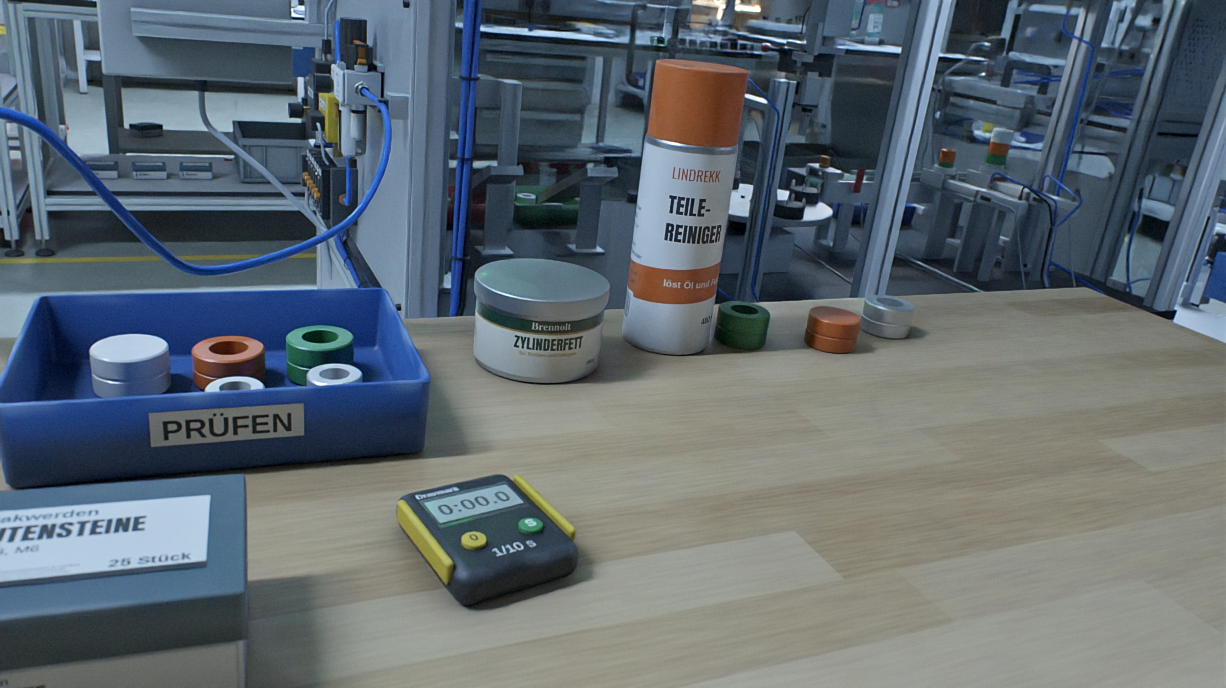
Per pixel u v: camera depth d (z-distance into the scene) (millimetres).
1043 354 768
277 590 391
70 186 3281
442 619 385
